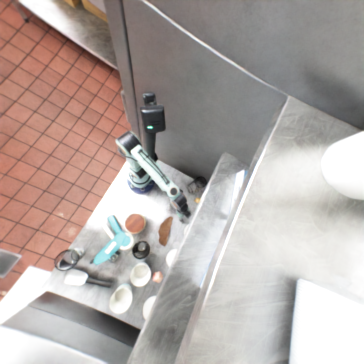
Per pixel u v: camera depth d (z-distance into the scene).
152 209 1.198
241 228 0.362
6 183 1.899
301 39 0.388
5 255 1.802
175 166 1.350
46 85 2.130
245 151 0.776
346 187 0.392
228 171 0.753
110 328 1.033
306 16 0.361
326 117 0.444
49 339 0.827
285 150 0.412
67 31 2.023
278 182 0.395
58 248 1.866
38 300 1.007
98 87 2.228
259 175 0.390
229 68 0.491
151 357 0.597
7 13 2.198
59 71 2.182
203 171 1.186
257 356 0.328
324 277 0.373
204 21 0.432
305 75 0.436
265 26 0.393
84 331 0.937
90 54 2.282
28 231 1.855
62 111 2.107
